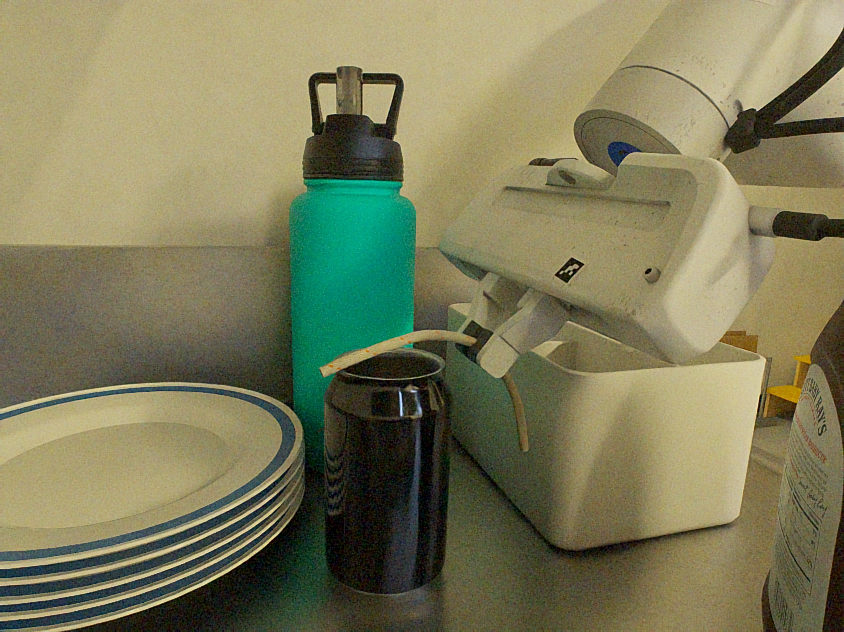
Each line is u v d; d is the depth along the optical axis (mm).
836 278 3000
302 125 521
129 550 251
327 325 376
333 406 269
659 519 339
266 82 506
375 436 259
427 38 530
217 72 495
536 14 549
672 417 324
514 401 316
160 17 476
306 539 333
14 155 473
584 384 302
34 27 457
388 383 260
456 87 547
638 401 314
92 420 386
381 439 260
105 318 488
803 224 200
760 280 226
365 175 364
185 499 283
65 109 475
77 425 379
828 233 195
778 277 2910
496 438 392
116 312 489
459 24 534
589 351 398
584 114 297
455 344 308
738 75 269
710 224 208
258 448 340
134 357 501
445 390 280
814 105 288
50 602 241
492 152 570
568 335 423
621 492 325
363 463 264
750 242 219
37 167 479
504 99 560
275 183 527
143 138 493
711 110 269
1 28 452
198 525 271
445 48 536
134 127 489
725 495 351
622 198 262
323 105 522
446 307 560
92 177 490
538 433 336
